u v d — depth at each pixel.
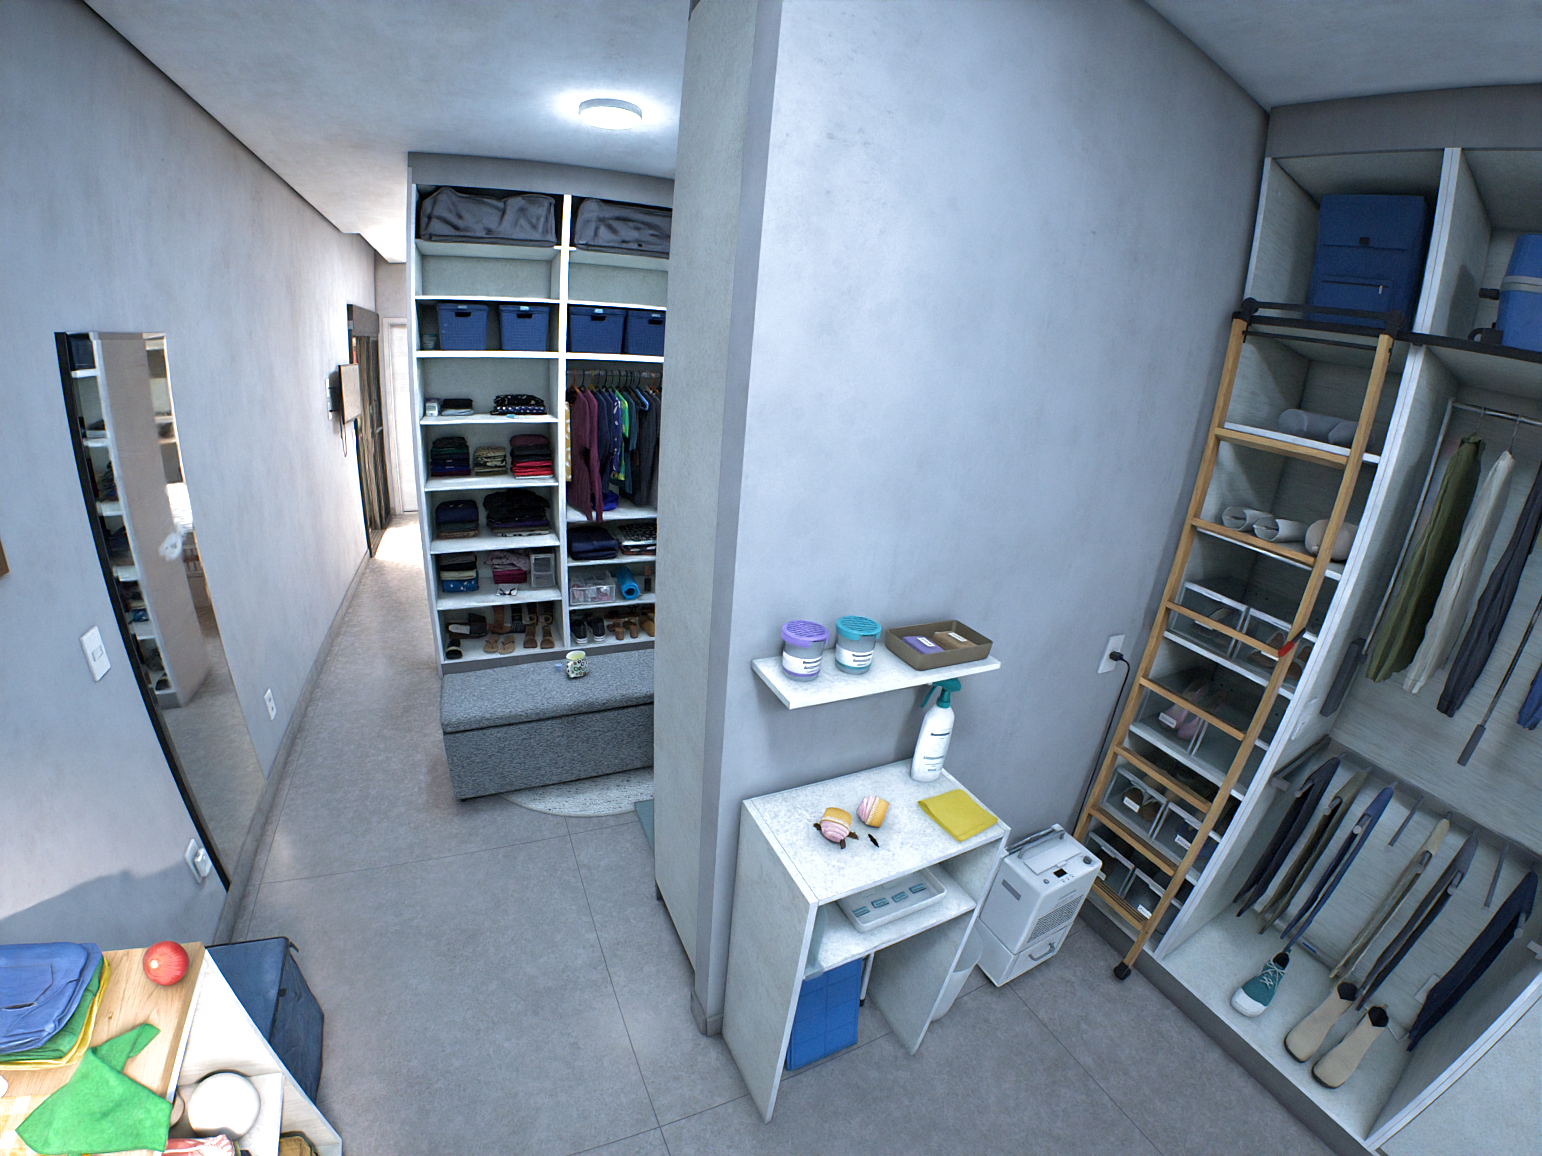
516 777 2.450
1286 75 1.006
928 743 1.322
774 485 1.025
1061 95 0.945
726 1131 1.345
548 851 2.224
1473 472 1.125
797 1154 1.299
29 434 0.908
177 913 1.323
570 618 3.870
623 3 1.203
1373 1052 1.329
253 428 2.332
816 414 1.006
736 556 1.047
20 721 0.853
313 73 1.400
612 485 3.751
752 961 1.311
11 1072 0.482
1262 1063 1.401
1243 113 1.157
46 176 0.833
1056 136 0.977
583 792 2.556
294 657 2.774
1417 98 0.853
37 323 0.897
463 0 1.136
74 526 1.083
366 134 1.976
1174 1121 1.332
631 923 1.963
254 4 0.981
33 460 0.926
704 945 1.494
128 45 0.997
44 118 0.777
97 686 1.142
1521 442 1.114
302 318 3.025
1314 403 1.652
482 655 3.371
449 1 1.133
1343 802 1.364
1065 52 0.909
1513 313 0.839
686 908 1.700
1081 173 1.033
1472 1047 0.898
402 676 3.269
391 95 1.648
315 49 1.260
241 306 2.114
